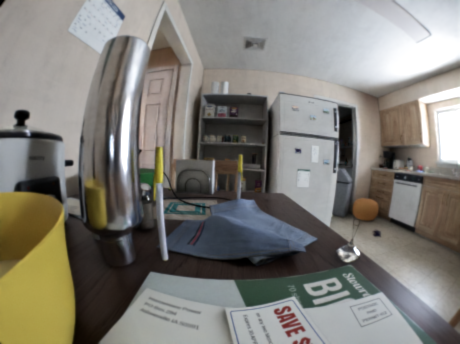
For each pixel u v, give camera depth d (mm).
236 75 2405
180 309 103
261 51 1859
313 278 148
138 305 95
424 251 898
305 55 1790
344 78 2134
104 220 126
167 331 77
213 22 1298
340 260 186
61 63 251
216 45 1756
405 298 76
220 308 110
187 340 73
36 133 113
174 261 188
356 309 87
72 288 51
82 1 171
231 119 2175
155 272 159
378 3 472
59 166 178
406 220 1546
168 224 308
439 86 831
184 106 1763
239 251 205
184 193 608
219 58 2089
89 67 395
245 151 2503
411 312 55
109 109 123
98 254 160
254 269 185
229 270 181
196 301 117
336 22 1006
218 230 255
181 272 168
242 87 2426
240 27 1387
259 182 2322
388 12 499
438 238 896
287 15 1105
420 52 708
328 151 1714
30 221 70
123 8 408
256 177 2539
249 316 101
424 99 1254
